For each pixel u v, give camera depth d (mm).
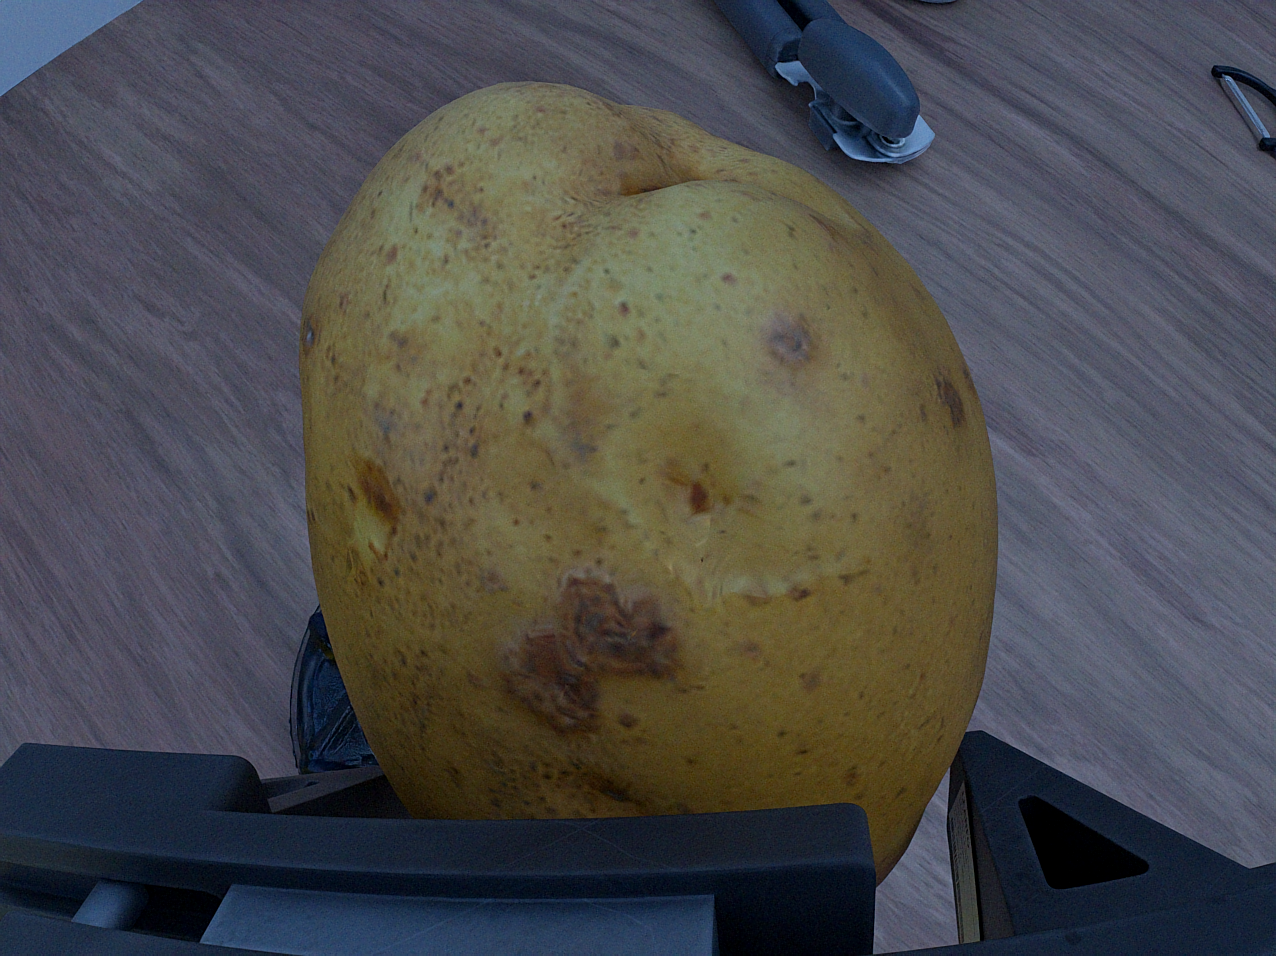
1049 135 478
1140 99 501
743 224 91
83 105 479
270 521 364
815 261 91
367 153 455
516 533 89
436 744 98
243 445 379
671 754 90
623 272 89
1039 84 499
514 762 94
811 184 109
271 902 75
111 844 79
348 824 81
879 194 450
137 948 66
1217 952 53
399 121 466
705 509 87
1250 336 422
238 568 355
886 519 90
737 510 87
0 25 455
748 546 87
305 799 104
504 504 89
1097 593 358
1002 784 114
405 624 94
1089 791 109
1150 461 387
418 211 98
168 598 348
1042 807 109
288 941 70
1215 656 346
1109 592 359
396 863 76
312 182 446
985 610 106
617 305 88
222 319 408
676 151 109
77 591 347
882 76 407
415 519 92
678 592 87
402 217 98
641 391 86
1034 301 424
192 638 341
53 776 89
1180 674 342
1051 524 372
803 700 90
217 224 434
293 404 389
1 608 342
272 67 488
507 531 89
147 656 337
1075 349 412
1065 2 543
